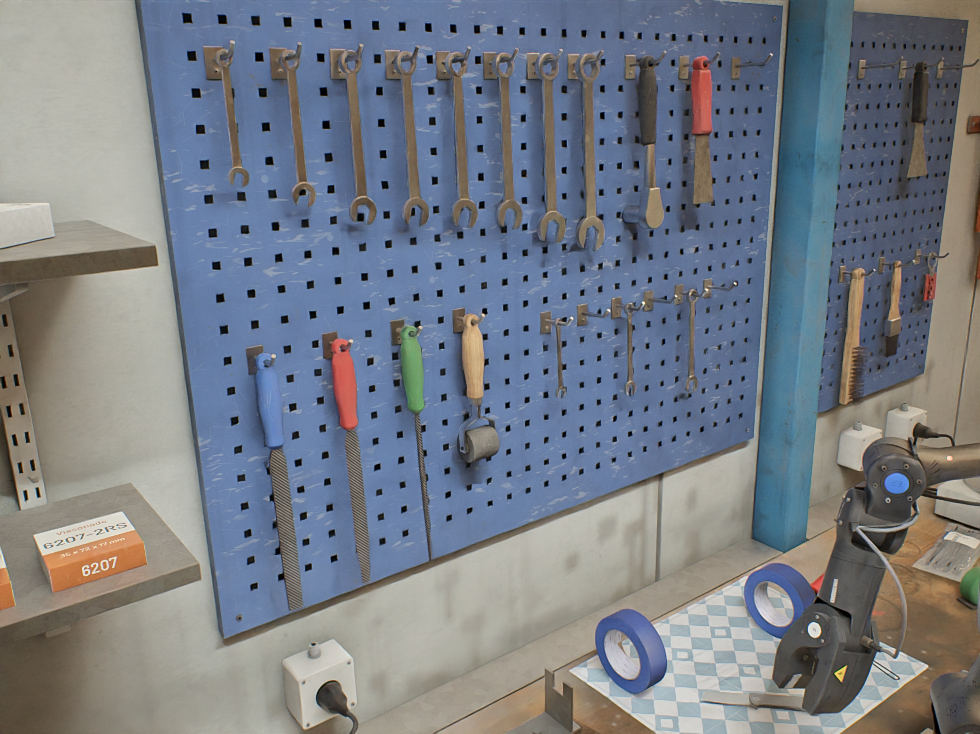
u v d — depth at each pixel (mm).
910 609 1546
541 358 1324
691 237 1471
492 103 1168
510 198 1171
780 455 1718
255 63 966
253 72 967
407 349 1124
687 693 1339
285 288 1046
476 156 1171
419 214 1137
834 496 1994
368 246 1102
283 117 998
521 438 1335
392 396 1174
